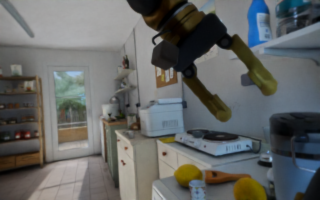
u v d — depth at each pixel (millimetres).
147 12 282
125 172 1811
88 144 4605
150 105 1597
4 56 4123
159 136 1582
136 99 3682
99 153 4676
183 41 269
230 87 1287
